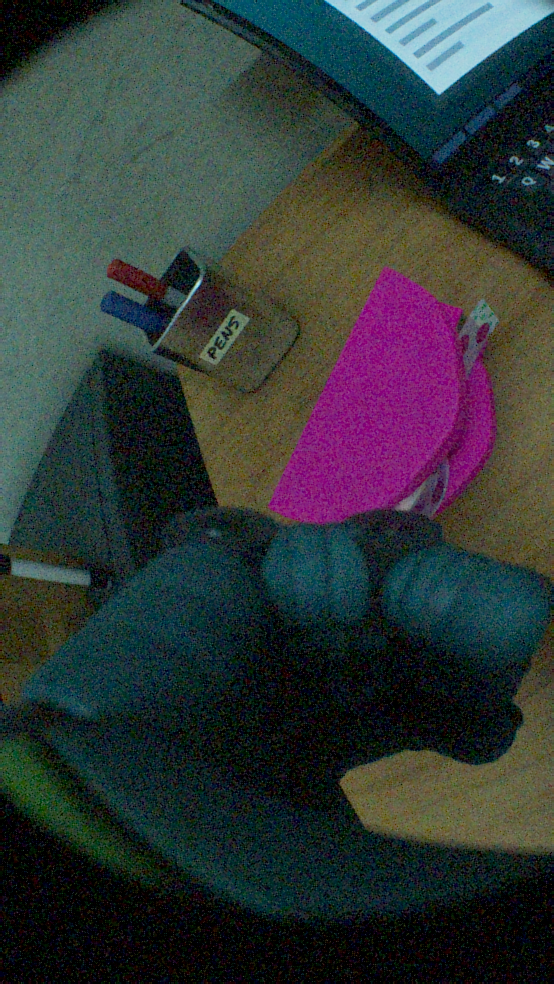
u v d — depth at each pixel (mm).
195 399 400
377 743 72
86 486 380
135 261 421
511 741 63
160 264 438
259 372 333
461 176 252
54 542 417
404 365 204
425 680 67
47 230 342
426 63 199
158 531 345
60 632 275
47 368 457
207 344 294
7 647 225
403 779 195
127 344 493
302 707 70
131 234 395
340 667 71
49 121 257
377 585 50
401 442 195
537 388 215
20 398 464
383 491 195
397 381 204
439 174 249
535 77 209
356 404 215
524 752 164
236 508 58
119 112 288
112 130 299
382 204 319
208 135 349
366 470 203
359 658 72
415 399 196
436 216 283
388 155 331
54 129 266
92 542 348
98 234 376
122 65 249
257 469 325
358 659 72
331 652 62
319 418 228
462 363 195
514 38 188
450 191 257
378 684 71
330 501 210
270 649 59
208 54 278
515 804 153
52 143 276
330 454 217
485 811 160
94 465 377
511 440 218
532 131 228
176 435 454
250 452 335
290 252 372
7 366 424
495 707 60
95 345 471
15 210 305
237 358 315
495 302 241
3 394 445
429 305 204
